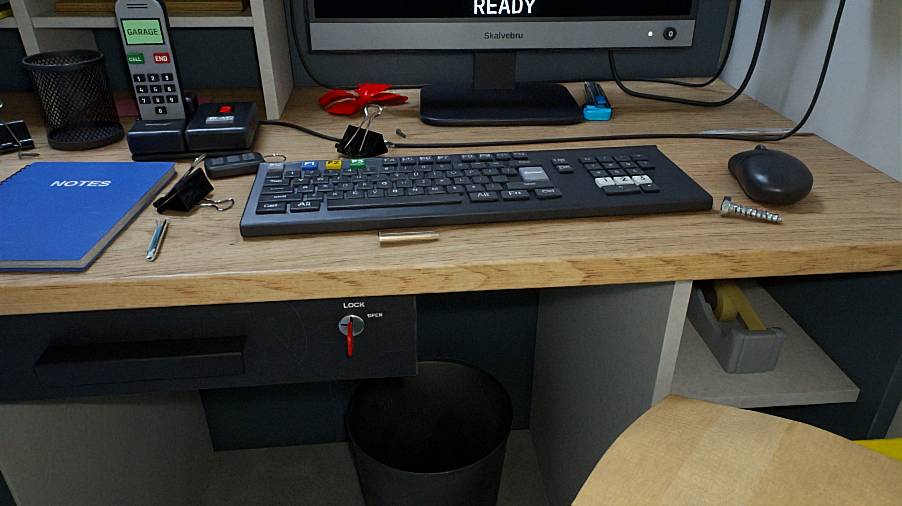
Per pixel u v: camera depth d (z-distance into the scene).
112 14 0.818
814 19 0.840
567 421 1.079
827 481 0.482
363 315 0.598
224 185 0.685
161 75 0.739
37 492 0.721
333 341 0.609
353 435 1.064
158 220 0.596
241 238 0.583
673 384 0.744
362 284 0.547
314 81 1.017
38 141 0.797
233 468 1.331
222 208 0.637
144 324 0.581
